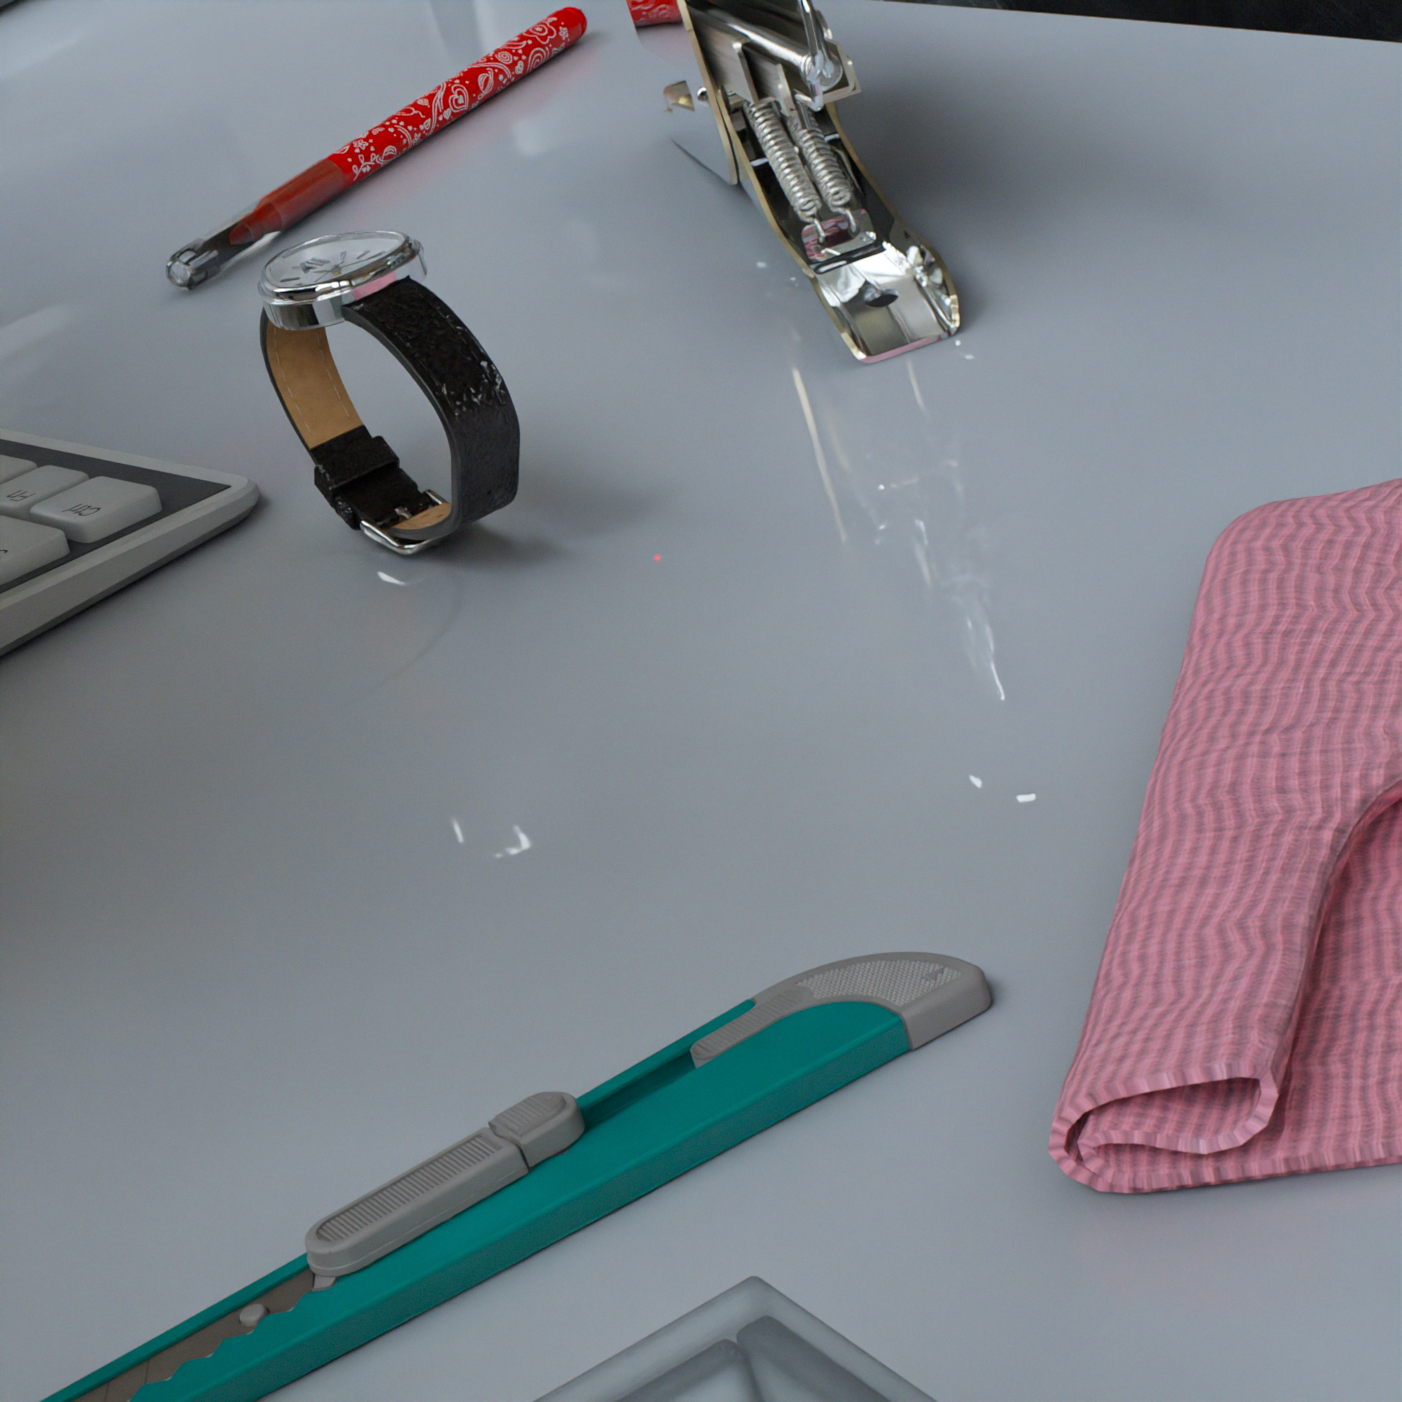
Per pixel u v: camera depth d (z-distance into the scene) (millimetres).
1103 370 552
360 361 684
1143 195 618
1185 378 537
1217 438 513
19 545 612
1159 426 524
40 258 837
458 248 729
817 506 542
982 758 450
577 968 438
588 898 453
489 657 534
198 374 712
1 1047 473
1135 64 687
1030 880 417
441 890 470
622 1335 363
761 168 671
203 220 818
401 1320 379
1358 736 395
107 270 807
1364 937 373
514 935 451
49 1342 401
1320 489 485
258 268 766
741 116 737
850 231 637
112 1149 437
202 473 636
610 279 677
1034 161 655
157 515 619
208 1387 373
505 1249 381
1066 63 703
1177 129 643
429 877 475
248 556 609
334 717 534
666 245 684
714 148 673
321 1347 376
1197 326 554
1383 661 414
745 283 648
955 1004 393
